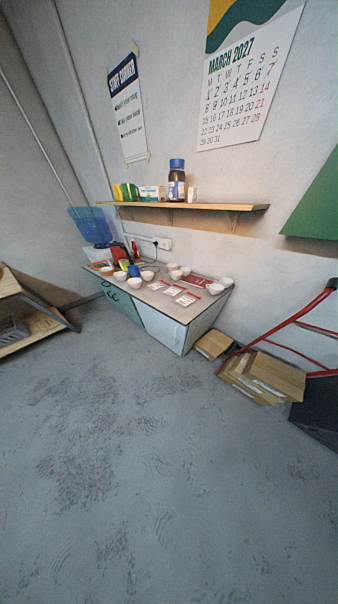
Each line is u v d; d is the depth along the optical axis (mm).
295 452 811
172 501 680
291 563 565
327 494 696
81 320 1685
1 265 1146
